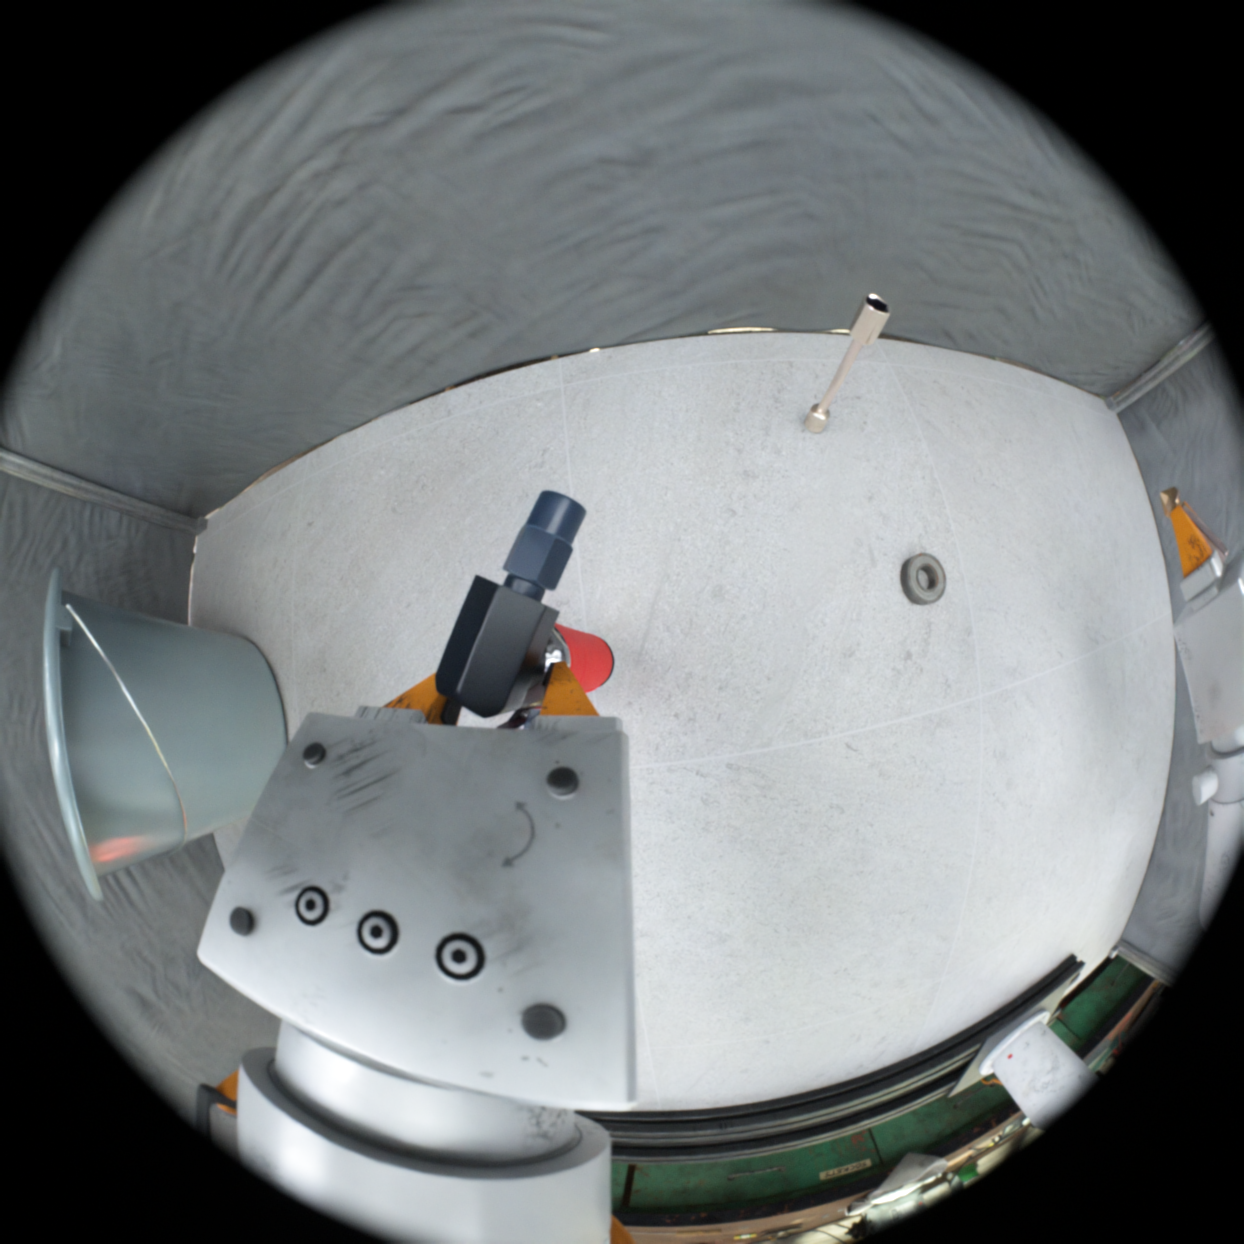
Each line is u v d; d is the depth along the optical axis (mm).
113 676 116
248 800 246
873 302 145
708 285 240
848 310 252
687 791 261
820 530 267
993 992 174
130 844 97
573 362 308
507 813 64
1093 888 162
